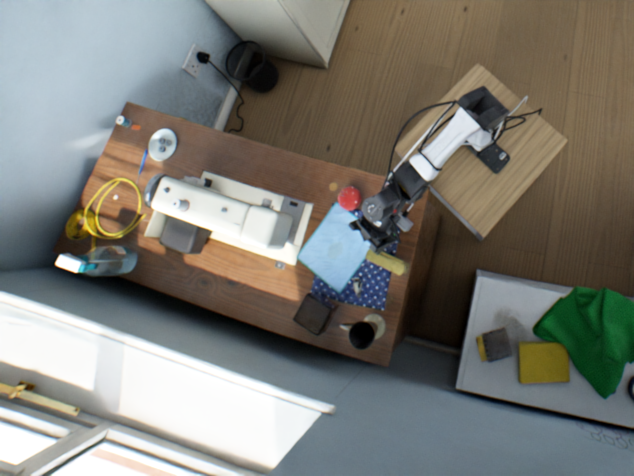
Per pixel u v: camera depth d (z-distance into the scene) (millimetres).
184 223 1188
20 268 1212
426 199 1332
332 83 2305
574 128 2174
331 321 1169
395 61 2357
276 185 1351
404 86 2293
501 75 2311
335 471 683
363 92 2281
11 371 914
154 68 1674
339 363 1224
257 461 836
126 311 1129
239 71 2226
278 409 878
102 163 1375
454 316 1795
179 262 1236
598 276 1854
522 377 1182
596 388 1146
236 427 863
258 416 872
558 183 2054
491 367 1218
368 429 854
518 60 2347
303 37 2017
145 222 1289
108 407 880
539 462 872
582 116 2201
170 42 1749
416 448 821
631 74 2295
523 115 1506
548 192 2036
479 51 2375
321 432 794
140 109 1466
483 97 1127
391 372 1262
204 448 846
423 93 2275
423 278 1727
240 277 1221
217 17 2046
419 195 1076
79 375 907
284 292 1204
